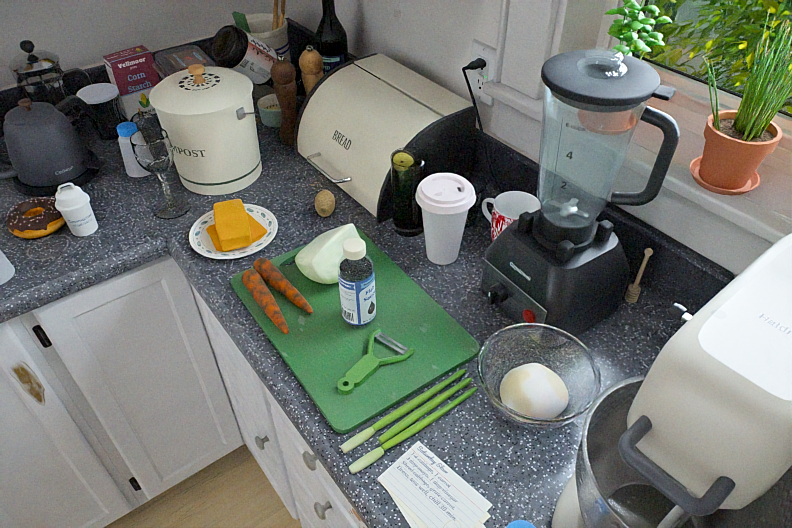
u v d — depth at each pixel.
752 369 0.460
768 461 0.442
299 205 1.203
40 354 1.142
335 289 1.007
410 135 1.104
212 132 1.127
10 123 1.162
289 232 1.139
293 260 1.079
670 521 0.568
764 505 0.613
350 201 1.212
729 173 0.818
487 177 1.246
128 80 1.409
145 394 1.344
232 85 1.140
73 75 1.348
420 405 0.848
